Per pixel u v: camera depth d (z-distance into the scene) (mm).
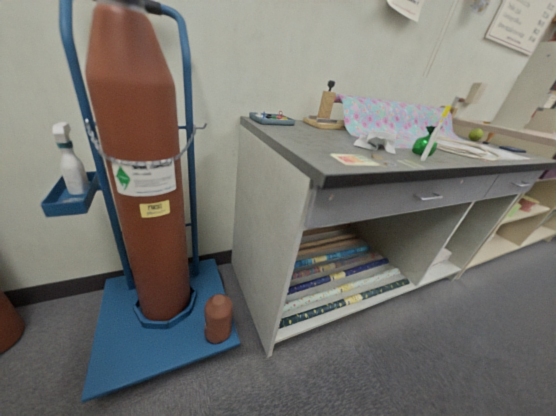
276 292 757
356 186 565
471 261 1388
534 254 1845
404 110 1055
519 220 1697
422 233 1148
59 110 692
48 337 864
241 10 748
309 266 1229
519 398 900
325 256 1268
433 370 949
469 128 1318
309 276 1167
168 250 689
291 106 987
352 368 914
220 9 725
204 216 1092
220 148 954
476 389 908
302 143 662
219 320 736
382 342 1025
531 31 1343
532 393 923
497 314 1254
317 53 917
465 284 1428
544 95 1077
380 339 1036
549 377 989
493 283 1472
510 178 931
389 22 974
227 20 746
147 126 500
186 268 811
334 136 813
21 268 877
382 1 917
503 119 1214
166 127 533
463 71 1300
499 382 943
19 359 794
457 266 1398
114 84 443
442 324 1150
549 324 1242
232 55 802
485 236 1259
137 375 694
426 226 1126
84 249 939
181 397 763
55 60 636
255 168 820
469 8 1101
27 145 703
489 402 874
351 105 920
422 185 686
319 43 901
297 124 924
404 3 938
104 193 713
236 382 821
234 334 840
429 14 1031
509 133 1169
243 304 1097
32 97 655
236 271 1230
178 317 833
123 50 434
